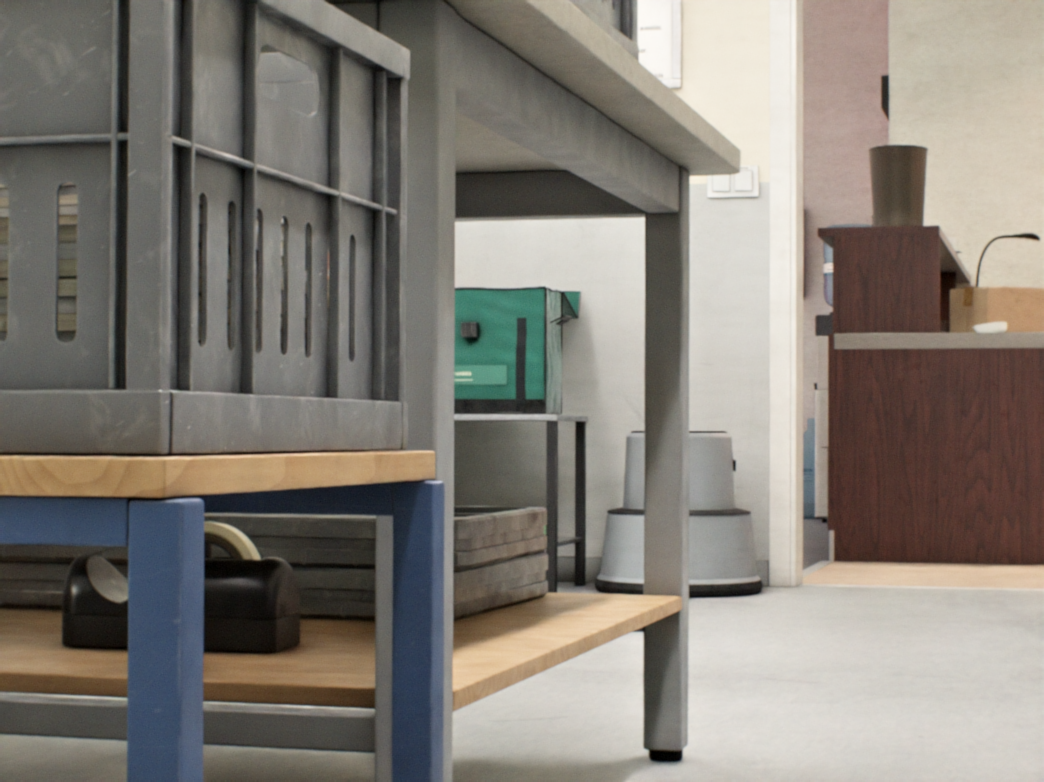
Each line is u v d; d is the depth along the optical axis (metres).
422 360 1.570
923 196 7.005
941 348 6.558
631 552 5.197
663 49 5.643
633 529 5.202
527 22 1.676
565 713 3.007
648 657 2.566
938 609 4.814
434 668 1.407
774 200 5.549
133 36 1.043
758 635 4.182
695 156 2.484
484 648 1.921
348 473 1.264
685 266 2.582
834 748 2.678
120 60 1.051
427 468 1.419
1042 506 6.464
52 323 1.063
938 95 8.901
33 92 1.068
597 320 5.681
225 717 1.624
